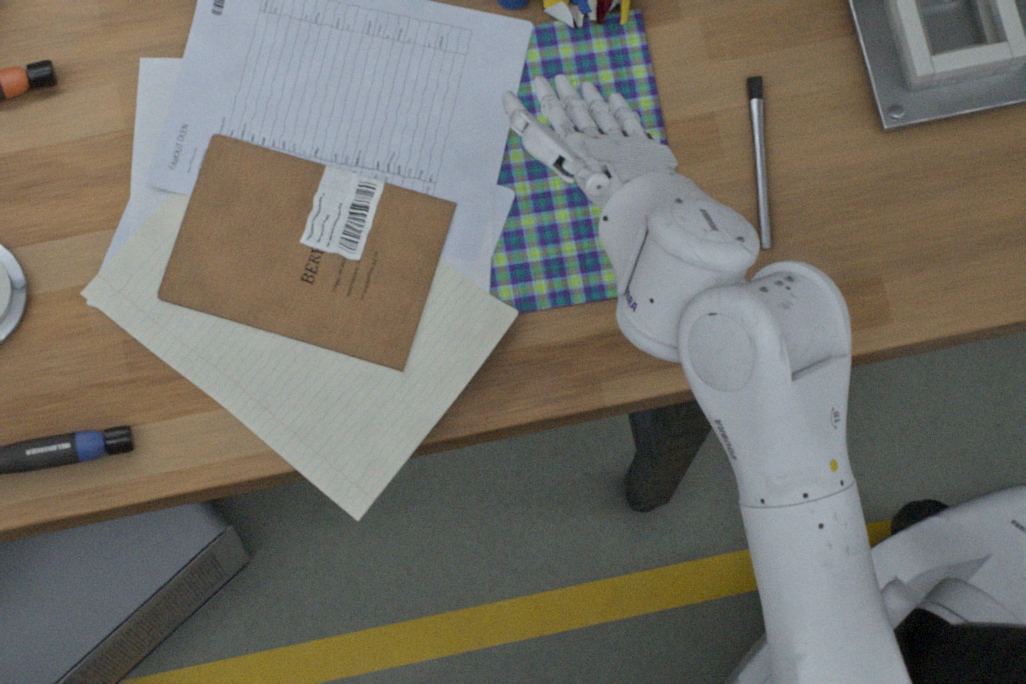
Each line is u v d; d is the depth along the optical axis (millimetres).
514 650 2598
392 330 1777
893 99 1828
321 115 1824
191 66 1832
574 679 2591
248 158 1809
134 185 1808
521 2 1852
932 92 1830
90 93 1828
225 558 2468
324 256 1790
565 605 2612
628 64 1842
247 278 1784
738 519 2642
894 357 1829
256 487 1786
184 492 1748
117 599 2315
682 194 1511
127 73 1833
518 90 1834
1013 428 2677
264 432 1760
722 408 1460
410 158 1815
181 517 2337
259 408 1764
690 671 2597
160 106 1824
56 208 1803
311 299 1781
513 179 1815
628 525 2638
